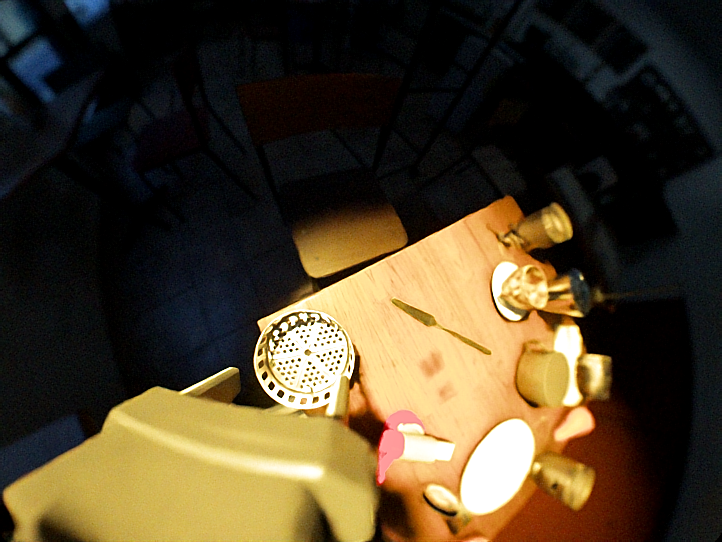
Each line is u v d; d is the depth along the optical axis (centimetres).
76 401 32.0
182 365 71.6
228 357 79.0
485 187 157.5
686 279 45.6
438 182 143.2
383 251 63.2
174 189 95.8
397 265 30.3
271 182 57.6
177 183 97.4
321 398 14.8
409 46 263.3
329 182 67.0
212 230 95.0
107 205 80.3
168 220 89.9
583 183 71.0
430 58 221.3
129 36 78.0
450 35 174.9
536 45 103.0
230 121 120.7
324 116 46.9
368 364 24.9
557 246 164.4
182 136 60.0
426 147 110.2
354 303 27.1
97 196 77.5
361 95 44.7
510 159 191.5
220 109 122.9
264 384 13.4
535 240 34.2
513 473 22.0
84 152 65.5
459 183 149.3
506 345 30.5
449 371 26.9
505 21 38.2
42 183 36.3
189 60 38.6
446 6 147.4
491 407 26.3
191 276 85.5
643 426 25.6
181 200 95.1
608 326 74.3
